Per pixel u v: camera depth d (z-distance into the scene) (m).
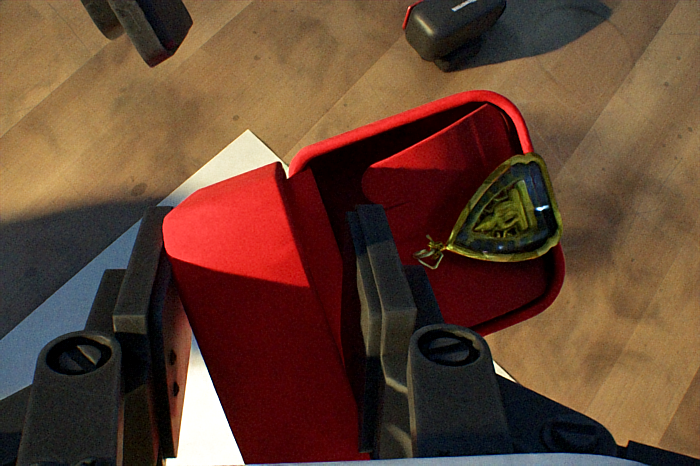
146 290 0.115
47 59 0.420
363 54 0.450
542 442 0.100
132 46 0.431
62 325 0.361
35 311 0.362
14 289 0.366
